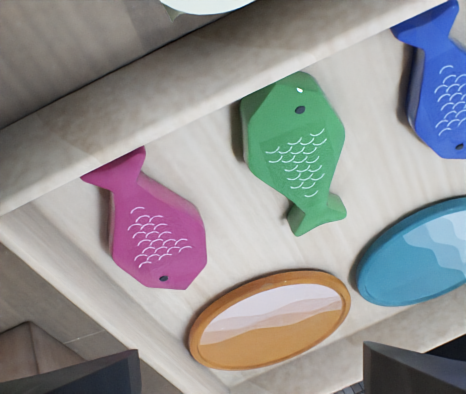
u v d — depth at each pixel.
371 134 0.405
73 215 0.390
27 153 0.330
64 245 0.390
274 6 0.323
